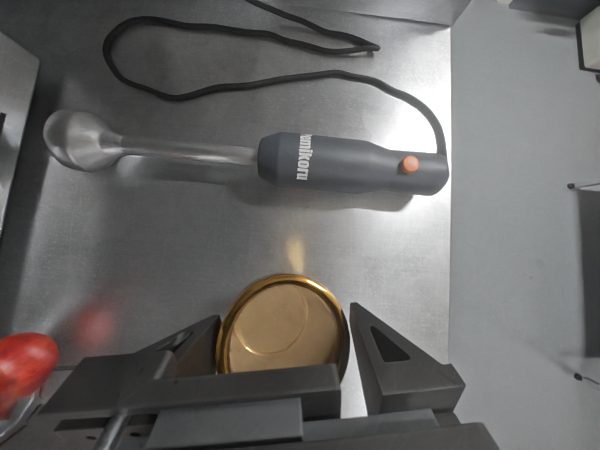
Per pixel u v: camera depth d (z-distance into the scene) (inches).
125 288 9.95
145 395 2.36
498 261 47.19
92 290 9.88
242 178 10.72
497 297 46.37
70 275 9.90
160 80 11.05
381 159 8.73
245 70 11.31
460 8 11.11
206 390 2.37
